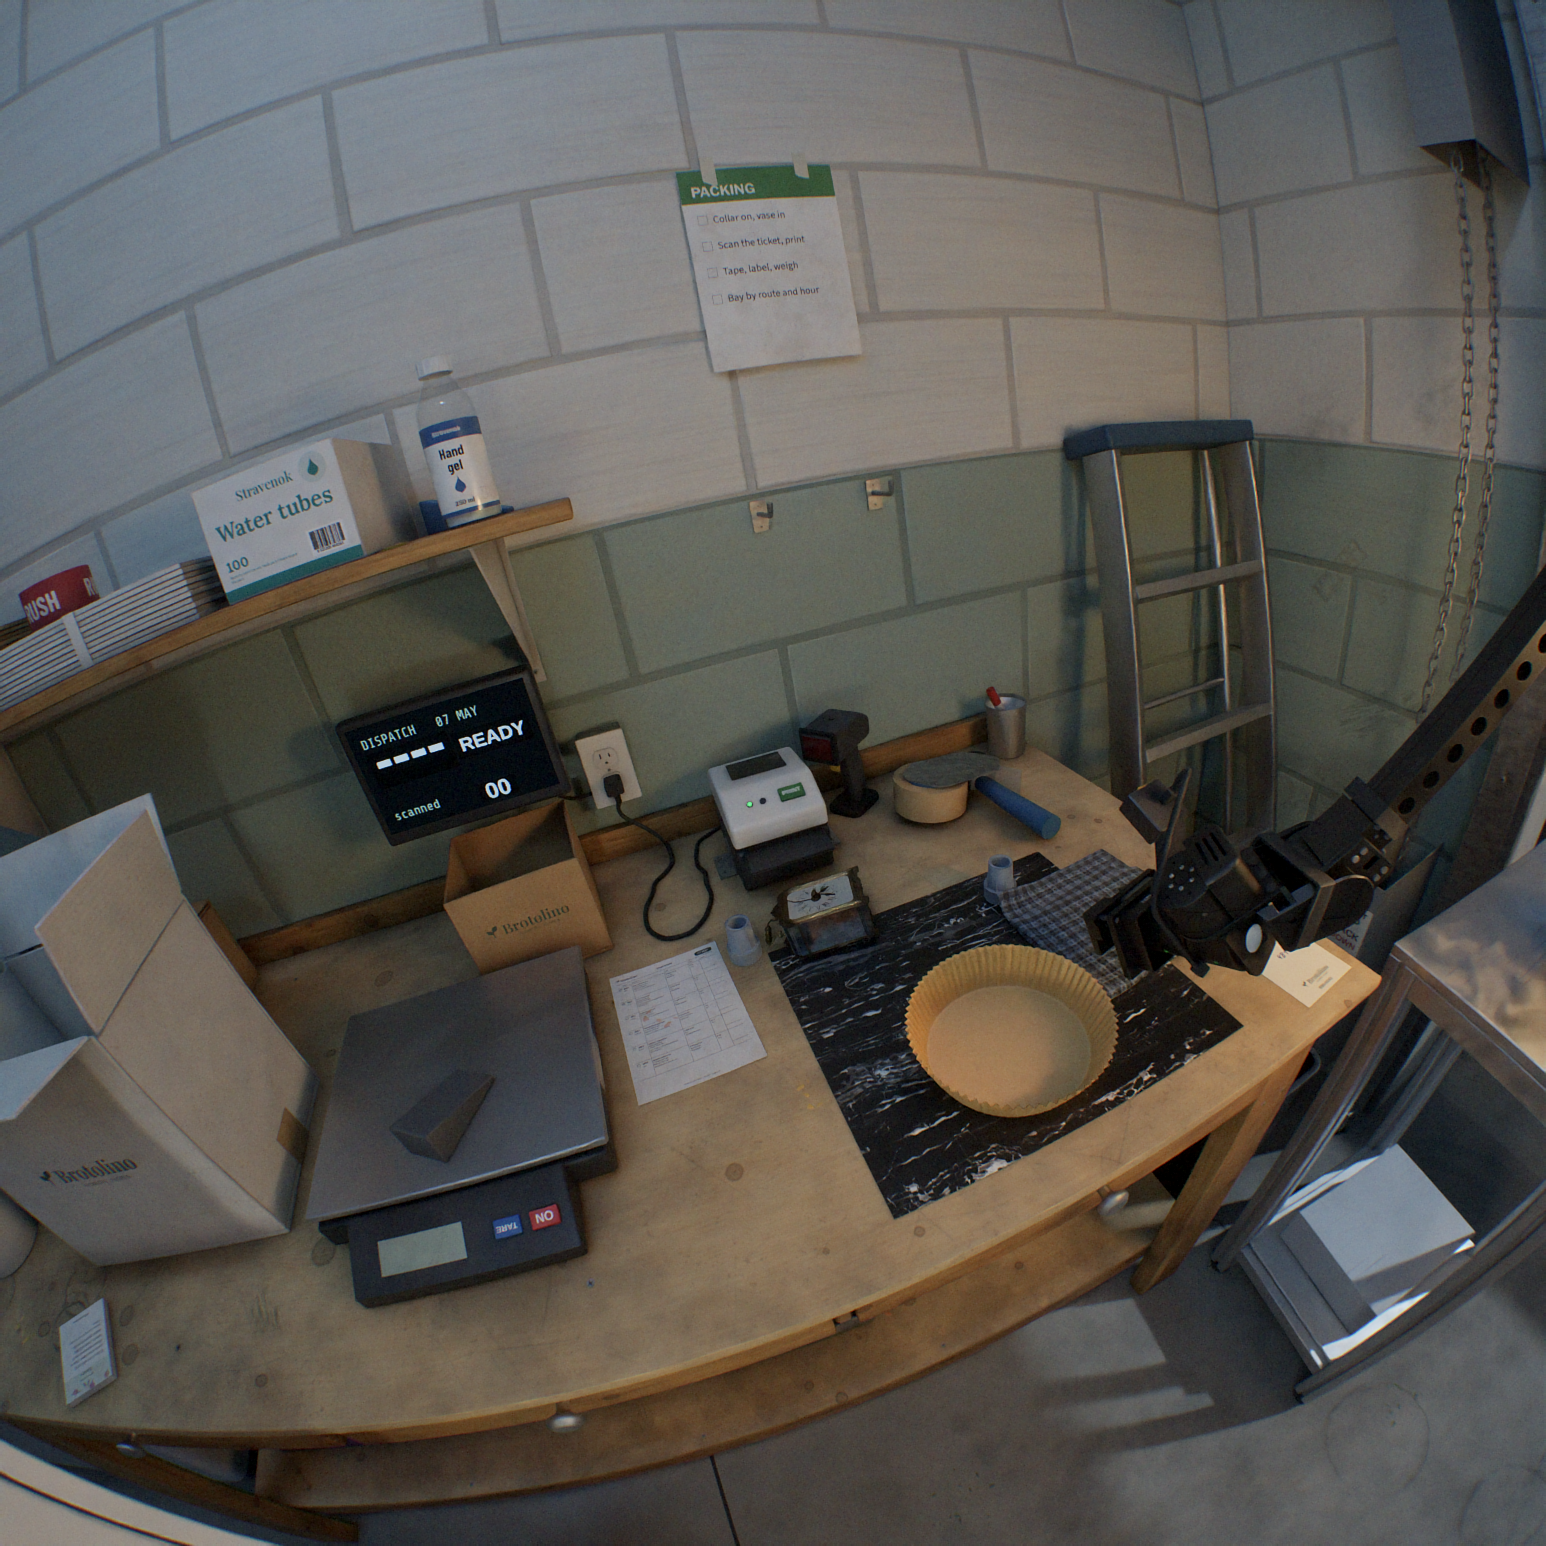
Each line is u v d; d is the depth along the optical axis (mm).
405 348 657
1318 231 724
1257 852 468
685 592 905
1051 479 1009
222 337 565
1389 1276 653
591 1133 521
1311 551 1006
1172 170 821
